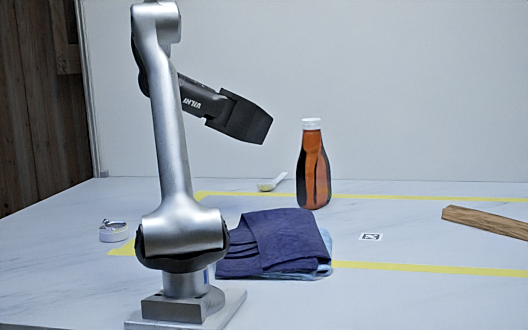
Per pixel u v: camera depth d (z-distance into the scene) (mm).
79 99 1979
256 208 1418
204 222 868
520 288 931
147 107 1746
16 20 2009
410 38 1511
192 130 1723
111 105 1777
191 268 869
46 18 1970
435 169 1559
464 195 1427
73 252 1198
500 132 1498
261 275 1026
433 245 1127
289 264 1007
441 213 1306
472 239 1145
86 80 1765
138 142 1778
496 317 847
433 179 1566
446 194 1443
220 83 1671
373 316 870
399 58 1528
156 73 964
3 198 2167
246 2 1605
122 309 938
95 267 1114
